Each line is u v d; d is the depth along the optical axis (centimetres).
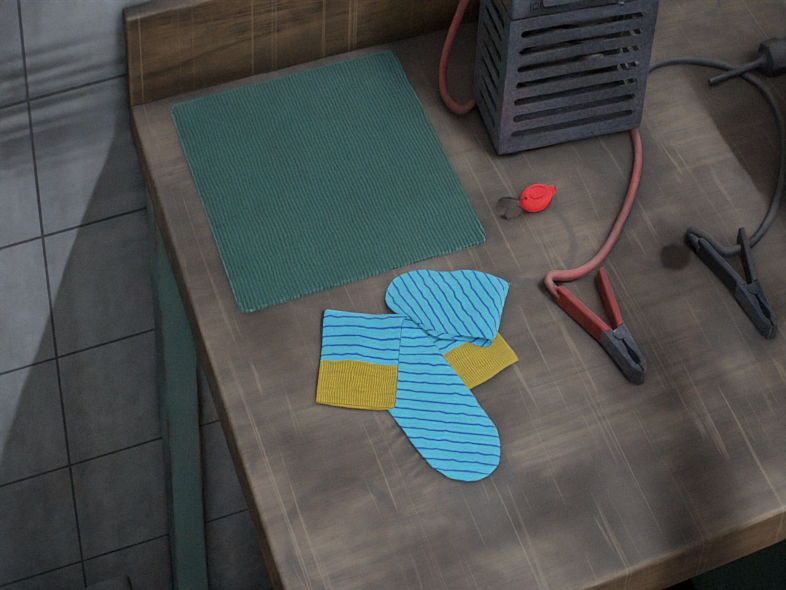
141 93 158.4
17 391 176.8
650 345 143.0
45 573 195.7
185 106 159.0
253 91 161.0
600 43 152.1
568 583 126.5
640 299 146.5
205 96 160.5
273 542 127.4
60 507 190.1
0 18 149.0
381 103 161.0
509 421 136.6
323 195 152.2
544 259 149.0
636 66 155.5
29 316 171.4
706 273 149.1
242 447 133.1
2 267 166.1
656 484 133.2
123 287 174.6
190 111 158.6
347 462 132.9
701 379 140.8
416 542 128.2
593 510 131.2
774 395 140.1
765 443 136.6
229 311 142.6
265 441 133.7
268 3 158.4
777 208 154.5
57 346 175.5
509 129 154.7
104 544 197.0
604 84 163.2
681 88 166.0
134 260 173.0
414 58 166.2
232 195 151.4
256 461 132.3
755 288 146.0
